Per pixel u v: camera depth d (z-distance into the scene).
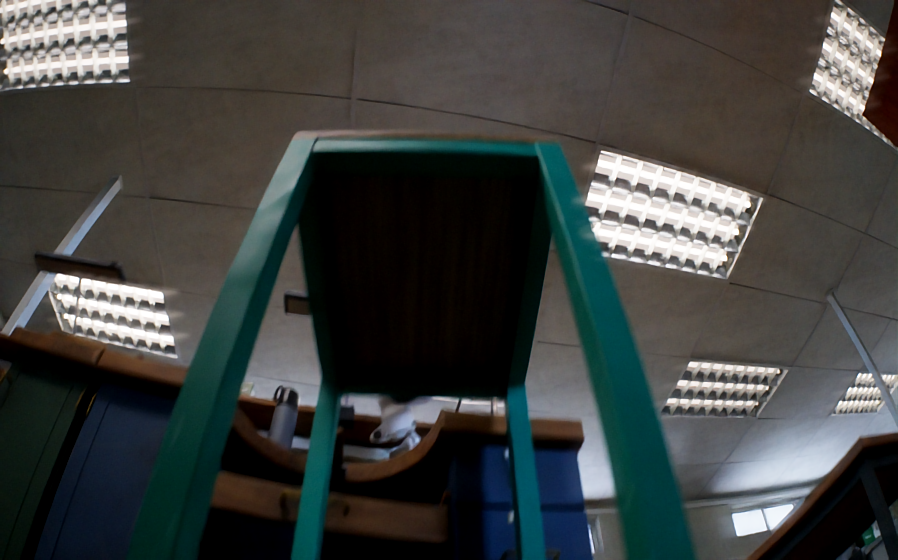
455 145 0.668
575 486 0.923
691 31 1.943
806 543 1.379
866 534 3.792
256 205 2.539
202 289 2.870
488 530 0.838
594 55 2.062
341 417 1.493
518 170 0.670
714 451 3.865
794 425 3.739
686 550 0.272
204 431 0.337
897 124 1.353
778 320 2.962
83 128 2.226
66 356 0.885
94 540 0.662
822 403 3.577
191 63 2.080
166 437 0.330
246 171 2.424
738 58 1.983
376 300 0.850
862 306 2.885
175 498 0.295
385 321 0.877
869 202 2.356
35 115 2.143
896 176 2.212
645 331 3.012
